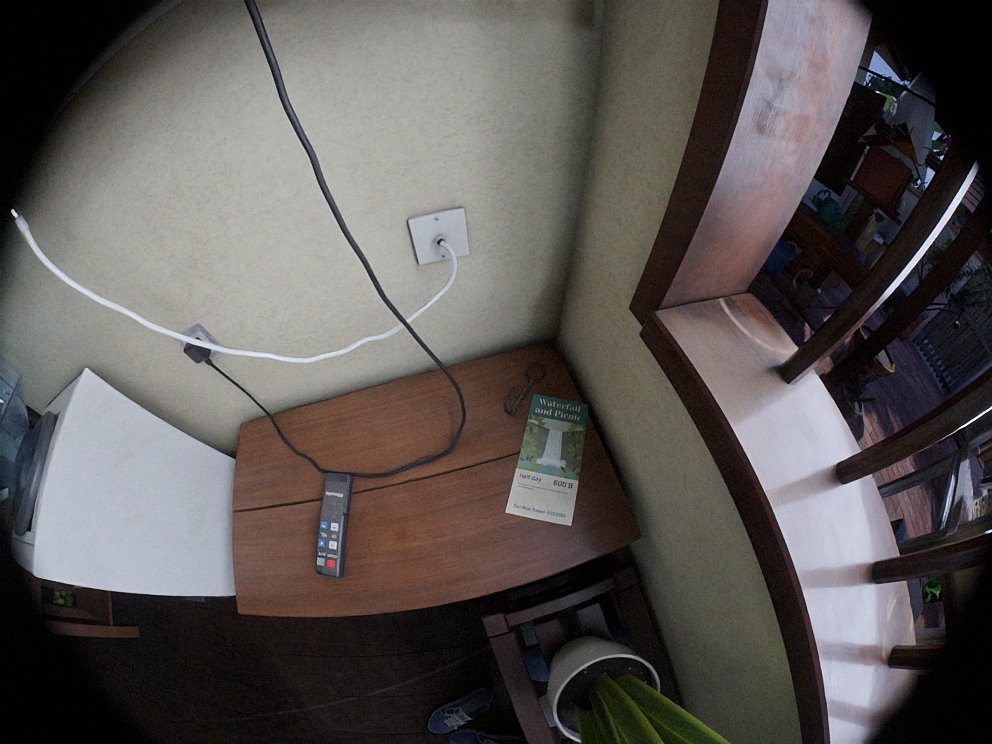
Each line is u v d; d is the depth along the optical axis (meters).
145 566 0.173
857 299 0.116
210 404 0.422
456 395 0.508
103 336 0.191
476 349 0.559
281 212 0.237
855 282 0.715
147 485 0.238
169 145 0.109
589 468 0.430
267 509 0.384
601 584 0.403
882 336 0.727
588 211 0.338
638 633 0.342
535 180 0.307
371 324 0.425
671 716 0.119
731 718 0.143
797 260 1.730
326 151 0.206
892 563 0.073
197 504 0.339
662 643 0.351
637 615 0.361
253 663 0.544
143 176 0.111
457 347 0.537
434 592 0.333
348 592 0.324
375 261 0.339
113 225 0.117
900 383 1.139
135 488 0.211
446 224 0.321
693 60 0.104
